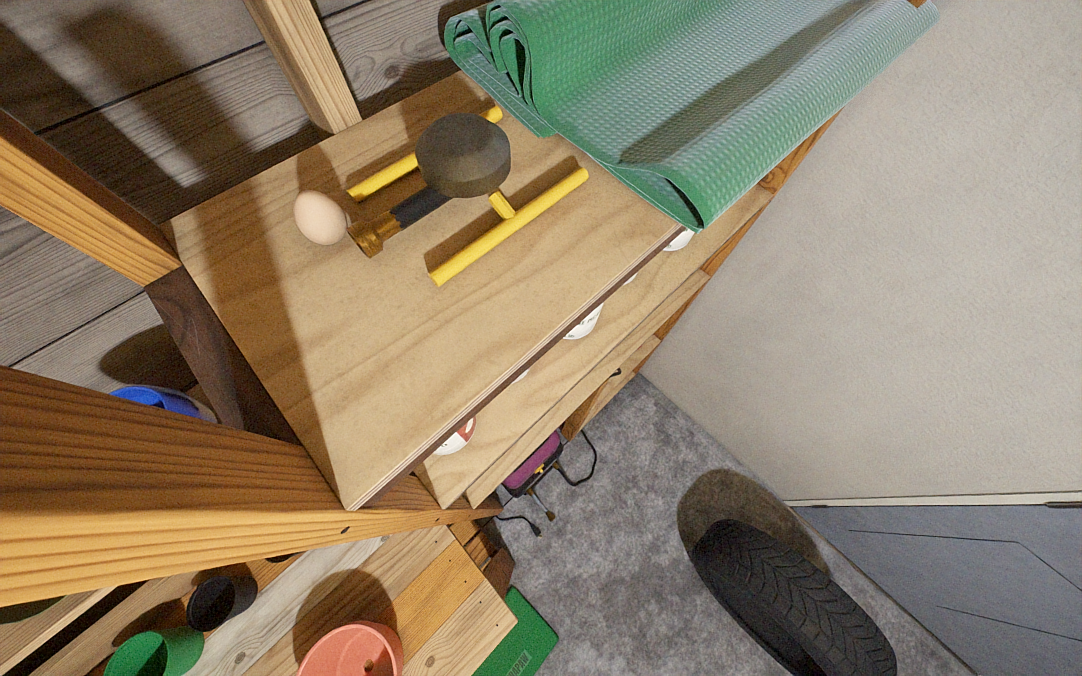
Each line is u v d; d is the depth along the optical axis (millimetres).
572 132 421
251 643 829
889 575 1497
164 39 352
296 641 831
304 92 416
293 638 833
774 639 1463
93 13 315
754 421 1524
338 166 409
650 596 1586
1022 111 545
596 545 1666
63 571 118
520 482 1346
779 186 800
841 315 953
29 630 406
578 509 1729
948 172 642
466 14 433
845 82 438
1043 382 730
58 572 116
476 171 327
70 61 323
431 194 351
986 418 851
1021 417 797
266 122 453
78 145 359
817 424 1266
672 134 406
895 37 483
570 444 1855
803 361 1139
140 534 131
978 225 657
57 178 261
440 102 458
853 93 448
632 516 1718
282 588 873
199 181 446
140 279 337
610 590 1594
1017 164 580
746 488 1774
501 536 1679
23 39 300
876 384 1004
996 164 596
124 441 141
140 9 331
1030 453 829
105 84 346
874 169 715
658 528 1698
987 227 650
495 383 307
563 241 367
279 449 245
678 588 1599
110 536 122
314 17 349
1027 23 497
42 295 415
